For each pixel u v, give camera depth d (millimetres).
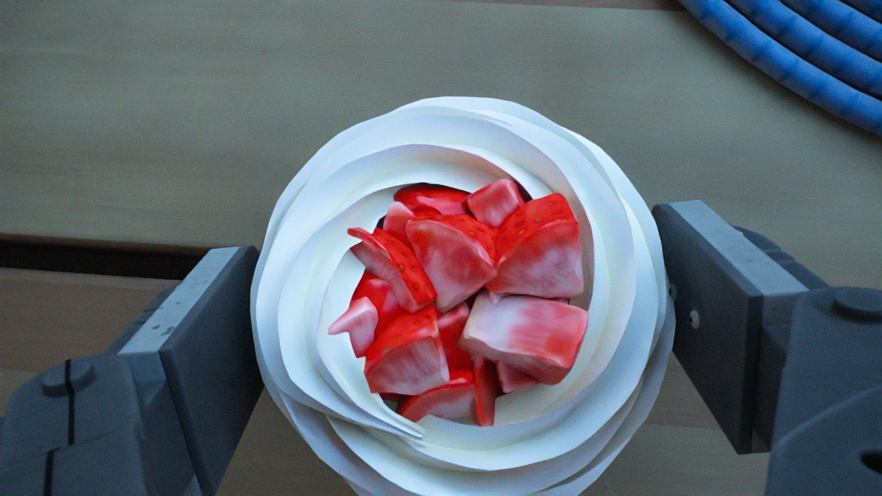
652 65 141
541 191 94
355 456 94
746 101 139
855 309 63
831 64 135
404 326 88
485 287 88
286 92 145
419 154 94
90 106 147
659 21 142
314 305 85
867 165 136
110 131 146
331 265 88
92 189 145
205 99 146
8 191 146
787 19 135
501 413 94
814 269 133
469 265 87
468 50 144
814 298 68
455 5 146
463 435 92
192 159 144
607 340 91
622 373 91
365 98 144
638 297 93
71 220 144
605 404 90
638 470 130
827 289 70
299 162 143
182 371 79
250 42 147
